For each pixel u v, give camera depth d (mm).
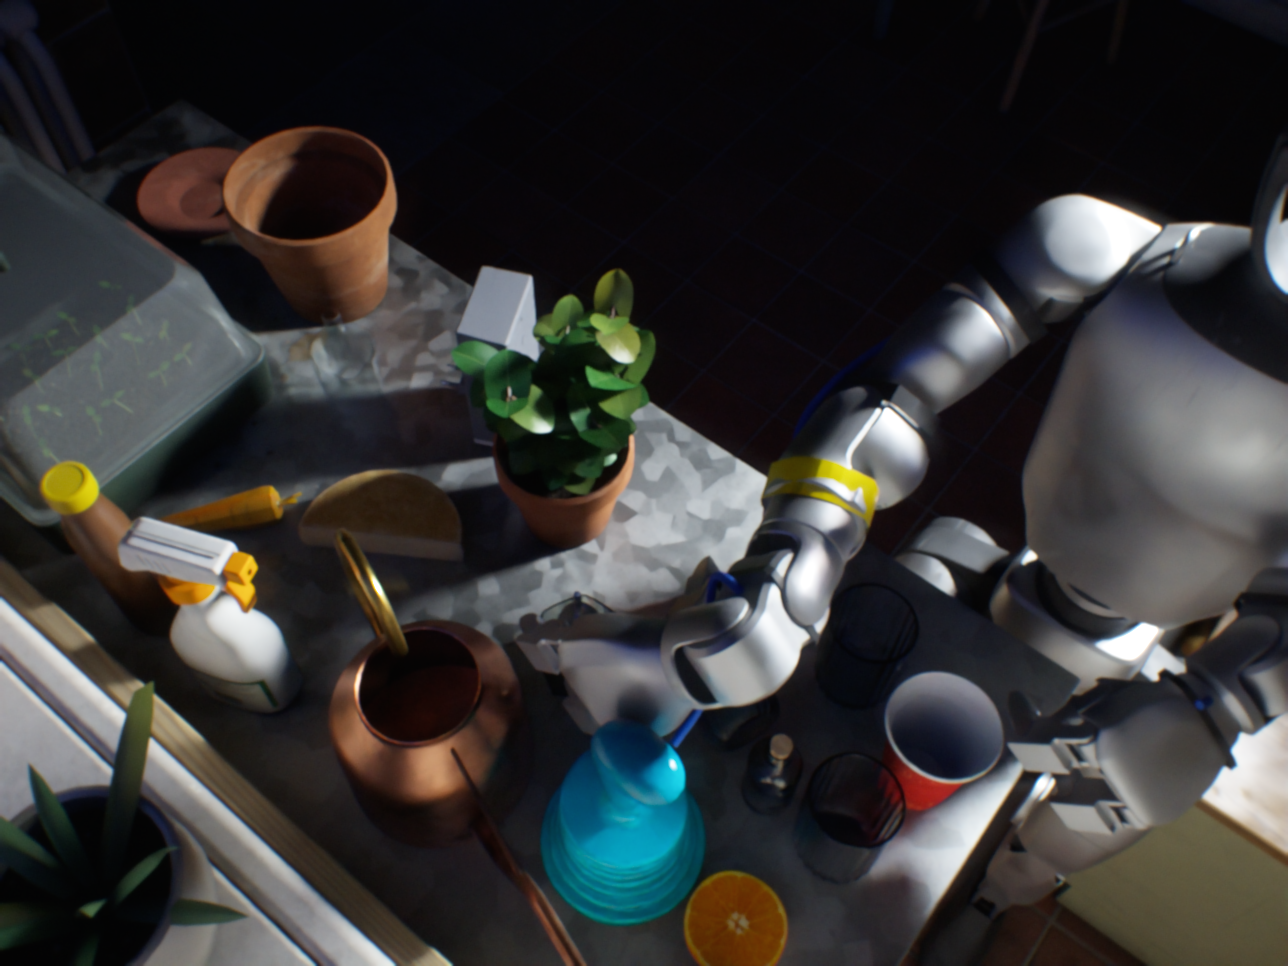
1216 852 1307
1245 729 742
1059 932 1620
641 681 712
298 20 2677
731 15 2700
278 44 2631
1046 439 872
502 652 850
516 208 2366
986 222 2352
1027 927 1624
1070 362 813
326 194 1152
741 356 2165
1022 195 2393
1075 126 2505
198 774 819
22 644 750
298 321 1158
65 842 574
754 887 837
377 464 1067
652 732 709
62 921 574
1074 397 817
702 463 1071
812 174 2424
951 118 2517
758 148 2465
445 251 2301
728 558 1017
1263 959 1393
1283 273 676
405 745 779
